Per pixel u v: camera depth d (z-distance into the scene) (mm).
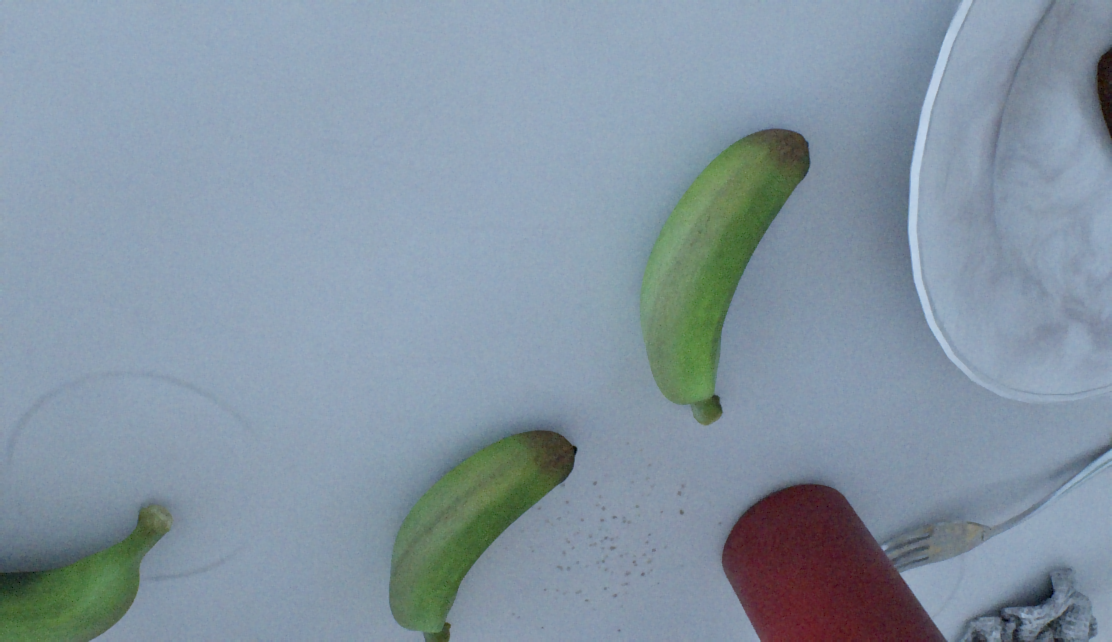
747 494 330
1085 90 268
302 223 235
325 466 277
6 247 216
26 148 205
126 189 218
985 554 397
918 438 340
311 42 212
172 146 215
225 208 227
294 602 303
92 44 198
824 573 294
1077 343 313
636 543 329
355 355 259
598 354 281
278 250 237
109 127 209
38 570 270
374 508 290
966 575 401
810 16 240
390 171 234
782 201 244
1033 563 414
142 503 267
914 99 262
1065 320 307
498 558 315
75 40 196
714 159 247
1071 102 269
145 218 223
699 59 239
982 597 416
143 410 251
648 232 263
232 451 265
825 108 256
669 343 255
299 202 232
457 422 280
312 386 261
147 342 240
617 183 252
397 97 224
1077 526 409
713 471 320
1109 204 297
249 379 254
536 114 236
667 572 342
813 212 273
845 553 300
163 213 223
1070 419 362
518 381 278
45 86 199
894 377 319
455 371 271
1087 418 366
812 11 239
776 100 251
